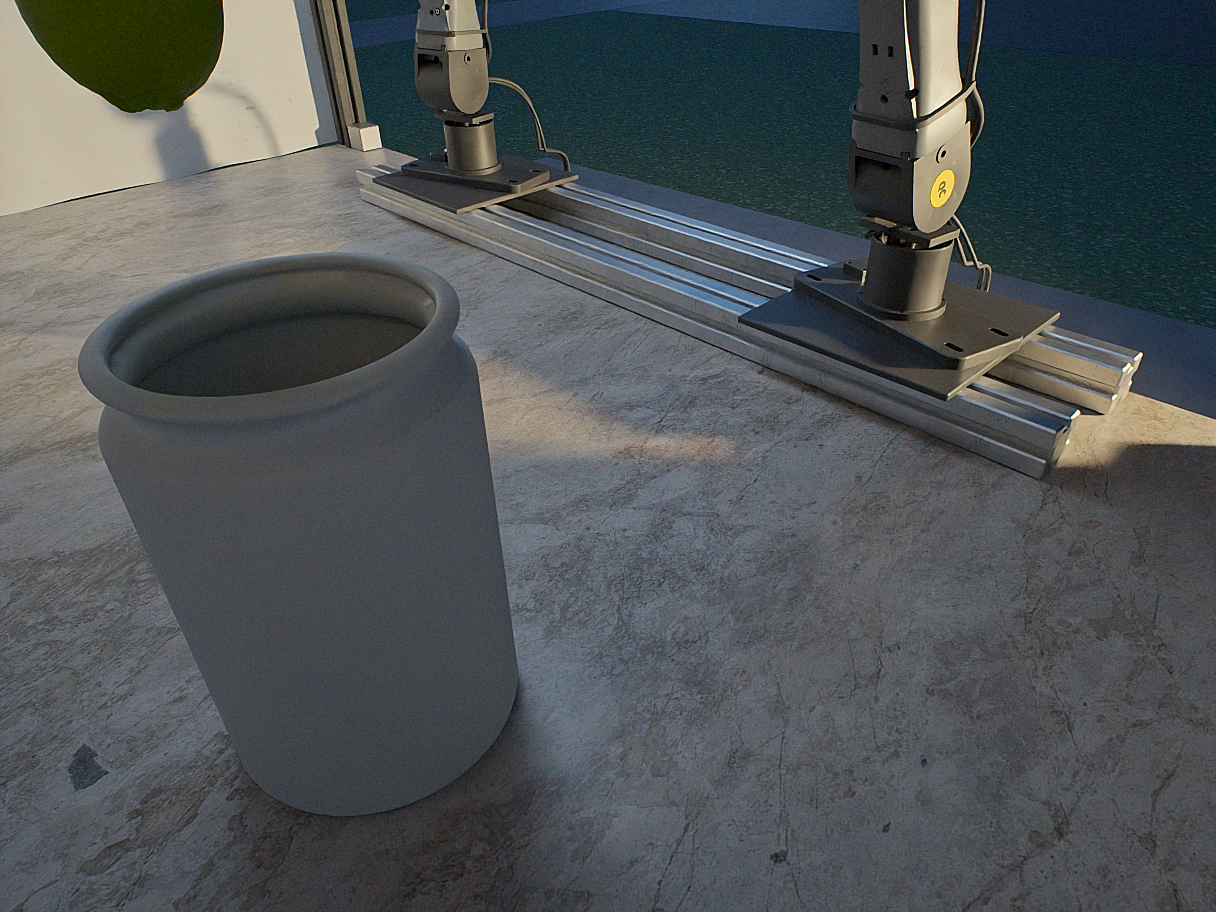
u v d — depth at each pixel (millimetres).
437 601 321
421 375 293
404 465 281
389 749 344
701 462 591
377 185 1070
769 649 445
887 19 510
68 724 416
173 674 441
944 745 393
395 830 364
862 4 518
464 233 964
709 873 345
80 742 407
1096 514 532
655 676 432
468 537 326
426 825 366
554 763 390
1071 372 633
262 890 344
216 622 300
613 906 335
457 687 351
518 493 566
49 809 377
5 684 438
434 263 922
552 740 401
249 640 301
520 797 376
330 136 1383
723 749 394
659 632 457
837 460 589
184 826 368
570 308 814
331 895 341
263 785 369
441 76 929
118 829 368
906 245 630
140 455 270
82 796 382
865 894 336
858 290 680
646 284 770
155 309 319
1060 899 333
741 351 716
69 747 404
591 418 644
